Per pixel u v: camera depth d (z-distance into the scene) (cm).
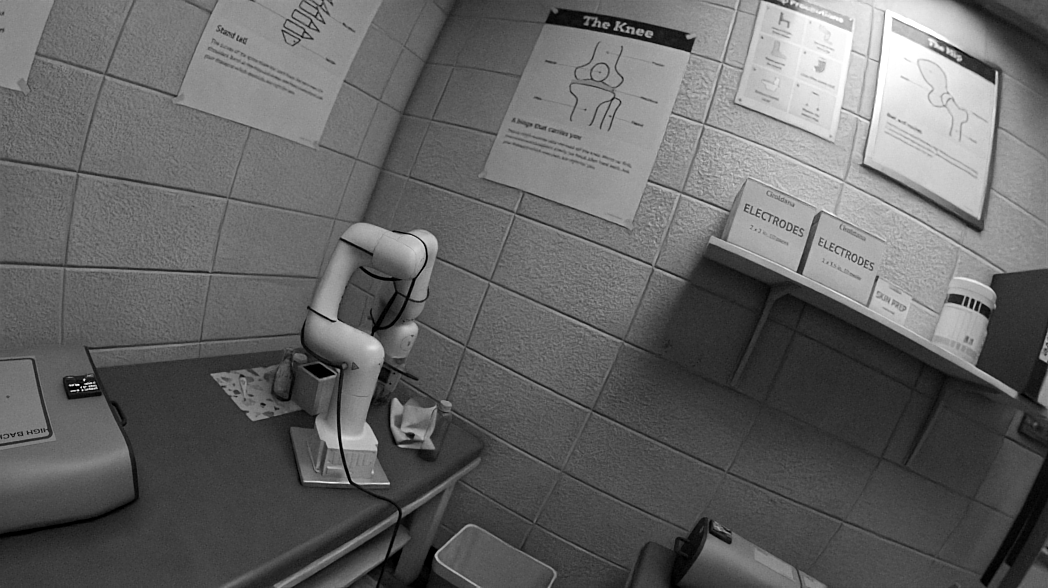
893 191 77.5
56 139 45.4
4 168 37.7
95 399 44.0
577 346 111.1
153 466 52.1
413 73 127.9
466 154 123.5
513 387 118.0
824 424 85.7
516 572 108.4
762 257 74.0
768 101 89.7
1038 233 57.0
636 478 104.7
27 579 21.8
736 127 94.0
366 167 129.9
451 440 110.7
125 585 30.9
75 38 40.4
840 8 78.5
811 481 86.2
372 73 113.2
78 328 61.3
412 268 77.5
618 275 106.9
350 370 74.3
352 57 103.5
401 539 113.4
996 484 61.0
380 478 80.2
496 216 119.7
